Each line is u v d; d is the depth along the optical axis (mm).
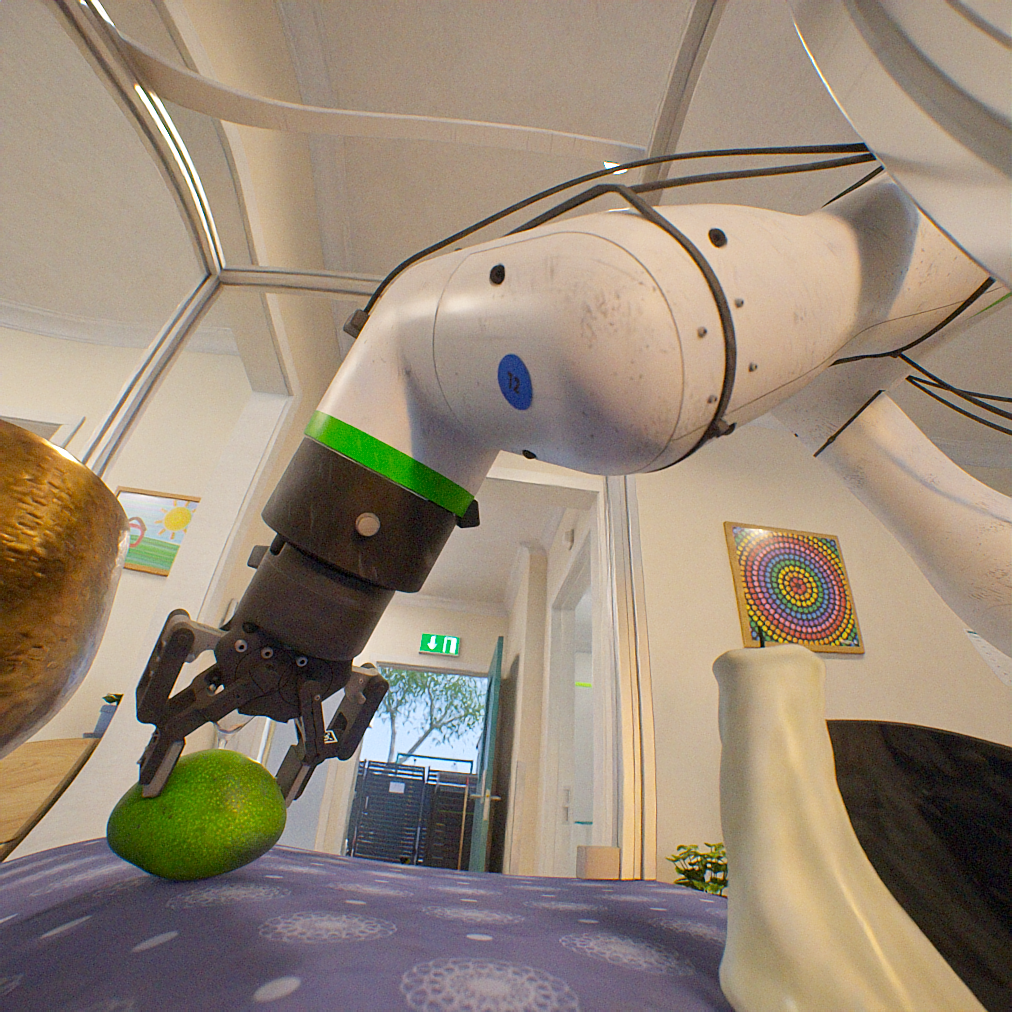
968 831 1405
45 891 314
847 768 1439
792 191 1655
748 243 181
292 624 262
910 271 263
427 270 254
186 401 2224
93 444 723
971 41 247
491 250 211
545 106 1523
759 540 2130
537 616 3577
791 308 187
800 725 177
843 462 517
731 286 168
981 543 446
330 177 1739
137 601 1708
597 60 1408
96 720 1483
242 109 754
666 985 163
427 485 264
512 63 1428
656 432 167
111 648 1605
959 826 1406
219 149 1123
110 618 1659
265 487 1737
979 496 456
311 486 258
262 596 267
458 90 1498
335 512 253
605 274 155
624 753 567
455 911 243
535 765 3054
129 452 2042
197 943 174
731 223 186
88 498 287
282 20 1363
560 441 184
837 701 1793
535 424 189
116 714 1195
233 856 255
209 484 1601
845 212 266
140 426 2122
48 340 2344
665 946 204
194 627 258
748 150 268
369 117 752
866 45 290
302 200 1642
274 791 284
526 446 212
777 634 1900
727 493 2279
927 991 141
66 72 1638
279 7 1354
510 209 273
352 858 495
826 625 1942
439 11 1363
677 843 1489
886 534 2263
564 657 3071
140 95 739
